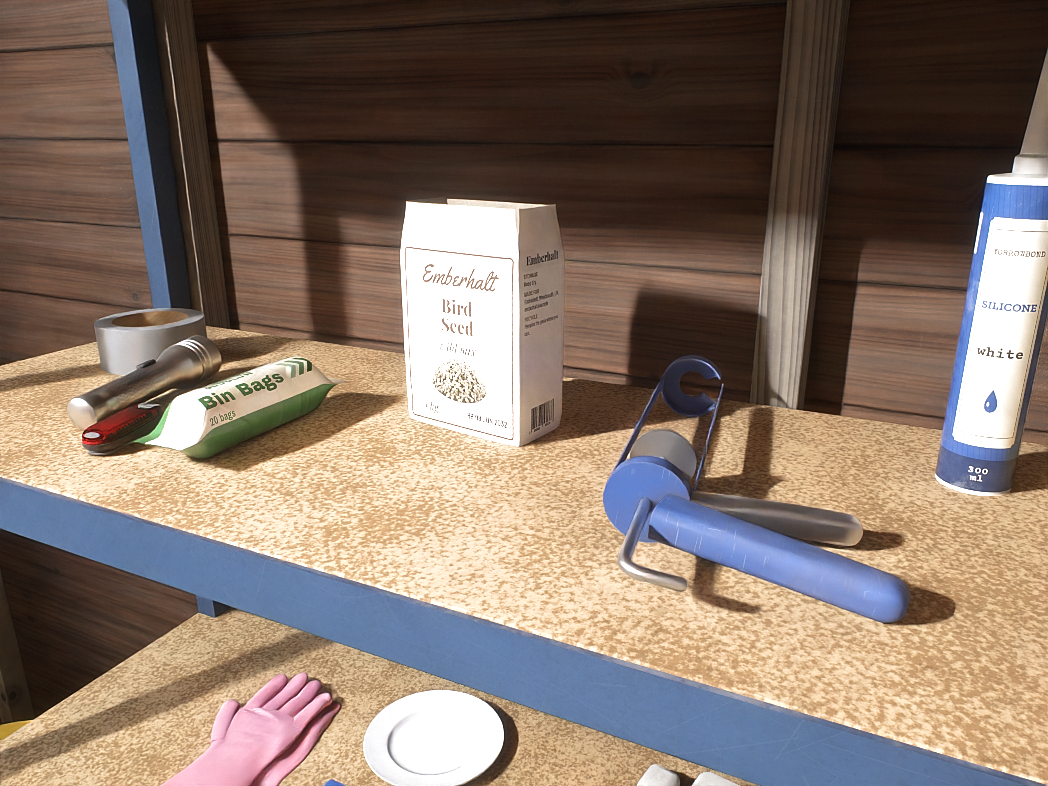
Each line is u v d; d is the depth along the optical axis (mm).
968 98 655
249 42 955
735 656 396
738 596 446
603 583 459
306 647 1107
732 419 716
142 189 990
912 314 719
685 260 797
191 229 1024
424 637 447
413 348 690
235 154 1014
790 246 707
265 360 897
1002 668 387
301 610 487
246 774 874
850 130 700
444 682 1037
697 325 810
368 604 460
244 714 961
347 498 564
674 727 389
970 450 562
